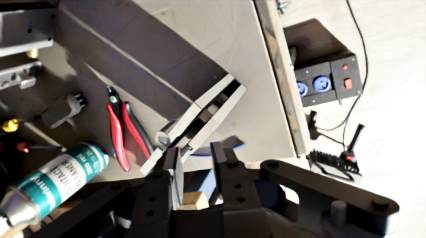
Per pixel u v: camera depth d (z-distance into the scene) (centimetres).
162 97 31.4
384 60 87.6
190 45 27.4
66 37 32.9
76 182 33.8
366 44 87.7
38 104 40.6
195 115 19.0
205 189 42.7
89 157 36.4
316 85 87.2
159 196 8.8
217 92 22.1
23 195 27.2
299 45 96.1
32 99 40.7
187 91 29.9
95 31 30.9
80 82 35.2
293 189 9.8
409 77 86.5
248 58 25.9
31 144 44.7
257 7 23.7
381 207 7.2
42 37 31.9
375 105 94.9
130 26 29.0
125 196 10.7
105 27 30.2
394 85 89.6
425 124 90.5
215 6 24.9
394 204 7.3
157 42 28.6
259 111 27.8
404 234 111.5
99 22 30.2
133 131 33.6
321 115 104.0
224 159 12.9
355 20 85.3
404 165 99.5
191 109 18.9
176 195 12.6
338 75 83.4
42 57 36.0
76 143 41.0
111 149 38.5
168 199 8.6
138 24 28.5
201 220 8.2
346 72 82.1
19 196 27.3
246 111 28.3
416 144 94.6
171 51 28.5
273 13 23.7
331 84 87.7
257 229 6.2
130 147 36.9
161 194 8.9
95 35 31.1
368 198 7.9
